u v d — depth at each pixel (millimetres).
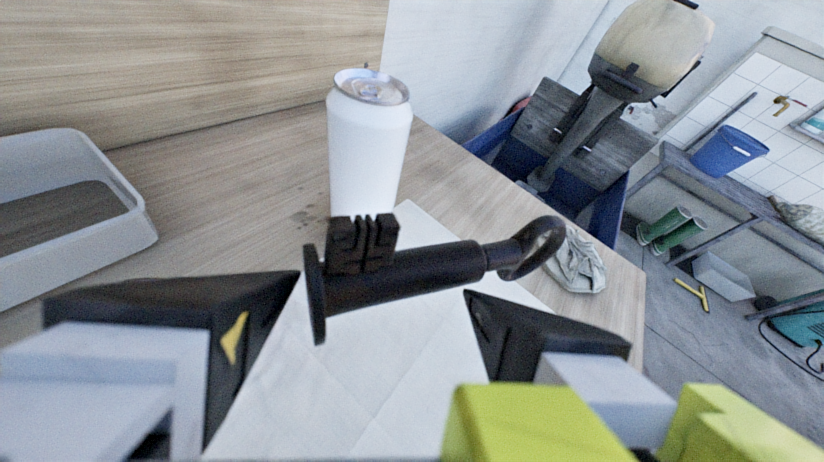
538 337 65
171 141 309
